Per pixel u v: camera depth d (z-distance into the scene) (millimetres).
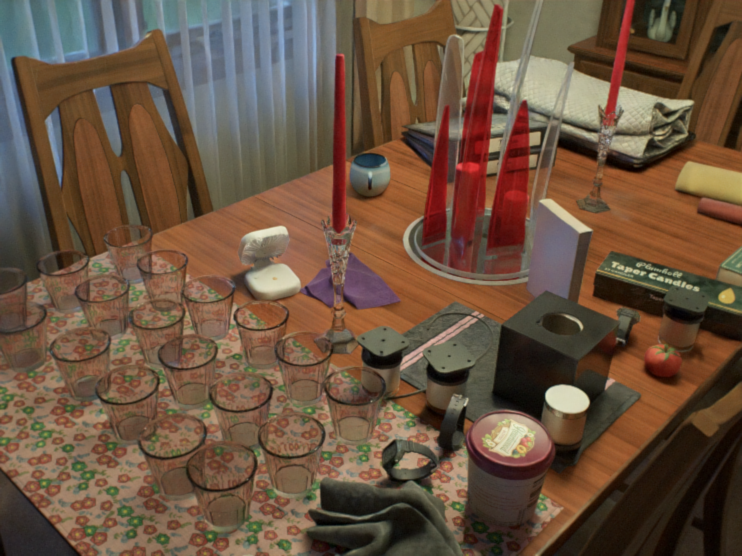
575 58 3223
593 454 1202
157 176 2026
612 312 1523
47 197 1831
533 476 1027
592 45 3190
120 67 1907
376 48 2138
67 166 1861
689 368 1384
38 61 1774
